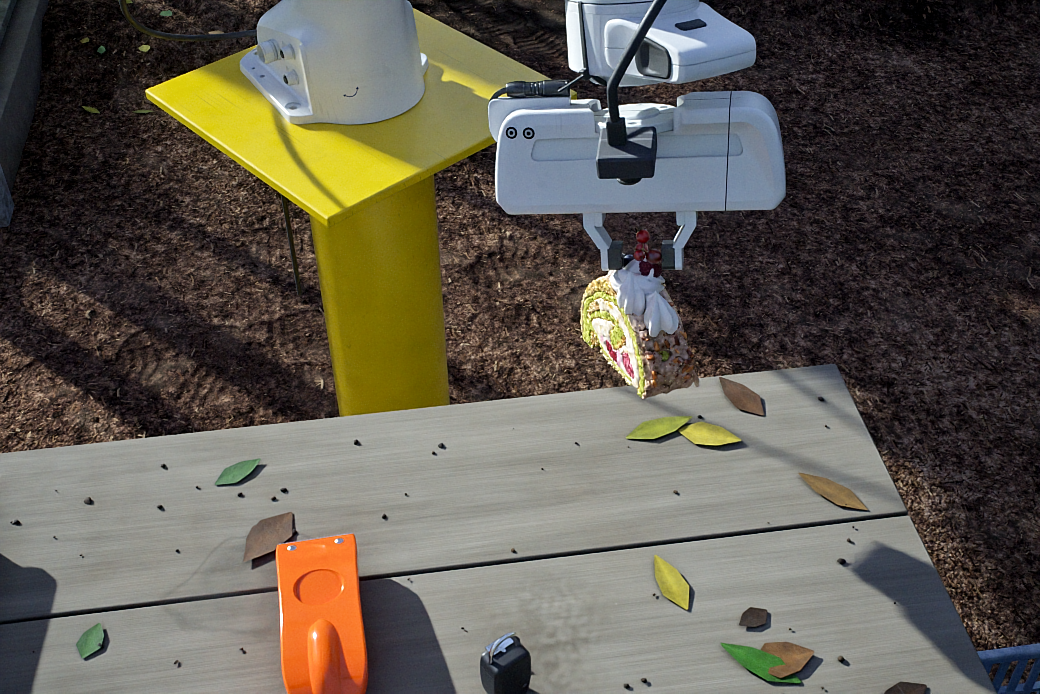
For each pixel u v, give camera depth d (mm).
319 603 864
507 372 2225
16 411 2167
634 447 1011
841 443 1012
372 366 1553
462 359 2252
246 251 2503
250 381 2217
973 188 2633
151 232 2557
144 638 879
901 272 2424
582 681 848
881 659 858
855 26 3147
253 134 1316
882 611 888
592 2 796
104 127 2863
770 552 929
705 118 824
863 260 2453
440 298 1560
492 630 880
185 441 1023
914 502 1987
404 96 1339
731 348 2266
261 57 1357
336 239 1434
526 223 2561
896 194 2619
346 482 987
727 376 1073
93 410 2166
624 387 1064
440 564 924
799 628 878
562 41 3137
